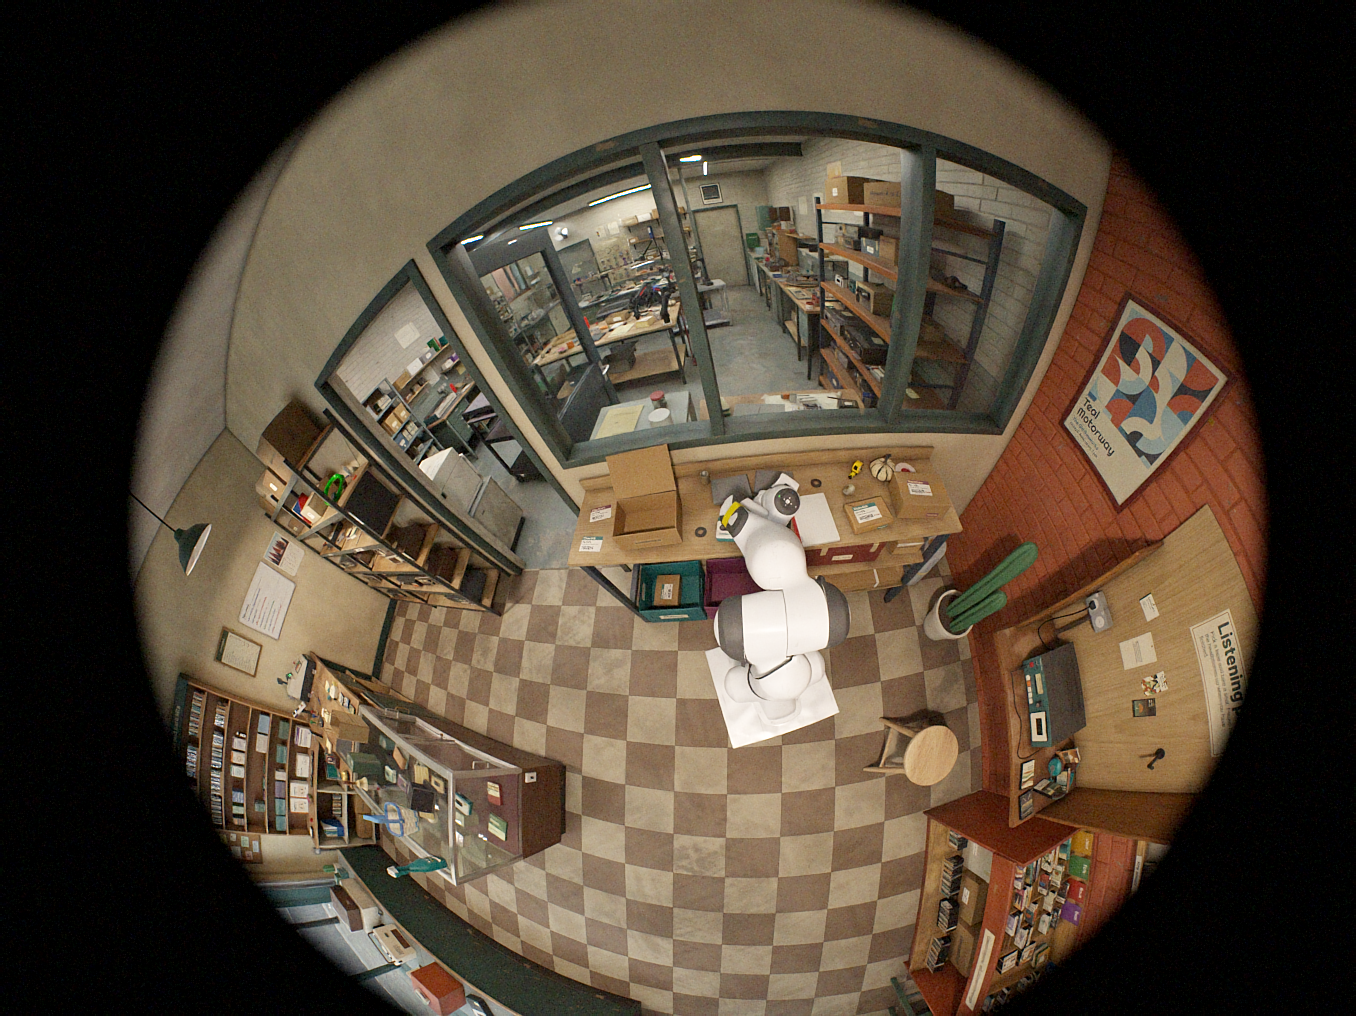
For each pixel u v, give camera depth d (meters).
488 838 0.829
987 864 0.394
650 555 1.145
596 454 1.225
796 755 1.331
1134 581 0.291
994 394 0.993
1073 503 0.603
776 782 1.264
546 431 1.095
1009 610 1.025
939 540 1.049
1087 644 0.471
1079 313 0.323
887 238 0.992
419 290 0.495
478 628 2.135
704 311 4.182
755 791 1.255
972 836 0.489
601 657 1.861
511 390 0.912
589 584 2.176
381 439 1.048
